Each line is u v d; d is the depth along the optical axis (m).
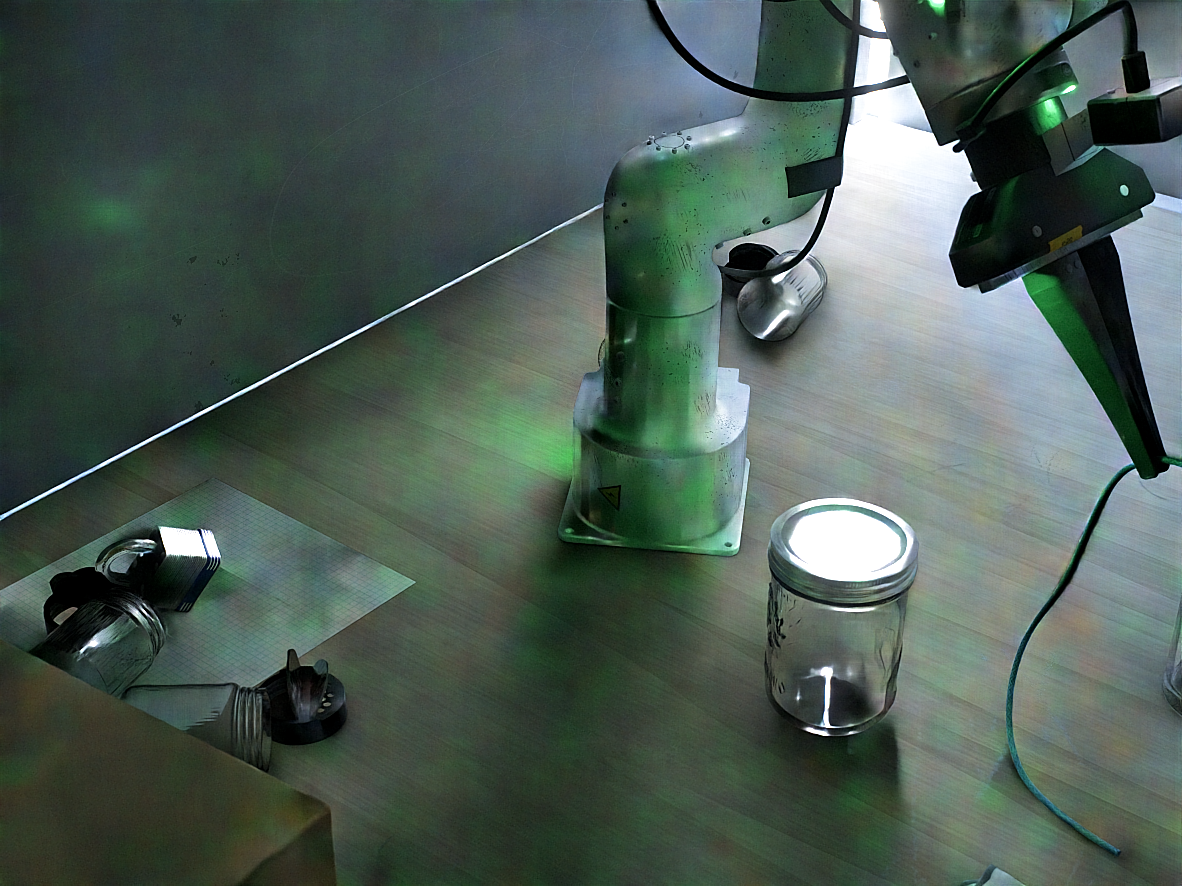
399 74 1.513
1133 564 1.290
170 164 1.345
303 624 1.219
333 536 1.309
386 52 1.492
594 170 1.785
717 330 1.260
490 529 1.319
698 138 1.209
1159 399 1.493
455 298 1.636
